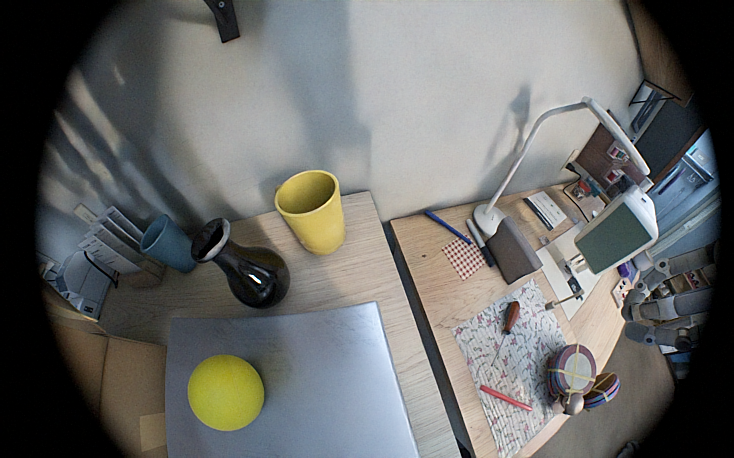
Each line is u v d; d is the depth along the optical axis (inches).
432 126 9.95
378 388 4.44
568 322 9.39
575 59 5.52
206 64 3.66
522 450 3.95
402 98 8.11
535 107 9.56
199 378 2.27
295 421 3.43
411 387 5.59
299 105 7.01
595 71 5.87
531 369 7.82
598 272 7.88
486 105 9.18
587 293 10.64
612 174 12.26
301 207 9.46
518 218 17.16
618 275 10.96
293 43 4.64
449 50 6.14
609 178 12.89
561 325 9.40
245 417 2.35
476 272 13.33
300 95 6.64
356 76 6.67
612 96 7.86
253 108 6.23
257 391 3.18
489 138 11.64
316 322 5.82
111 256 3.83
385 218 16.52
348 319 5.97
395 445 3.09
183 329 4.58
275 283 6.44
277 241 10.03
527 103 9.22
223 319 5.37
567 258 13.55
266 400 3.73
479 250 14.60
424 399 5.21
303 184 8.66
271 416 3.38
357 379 4.63
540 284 12.13
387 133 9.70
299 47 4.87
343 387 4.42
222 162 7.56
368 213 11.51
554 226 16.25
